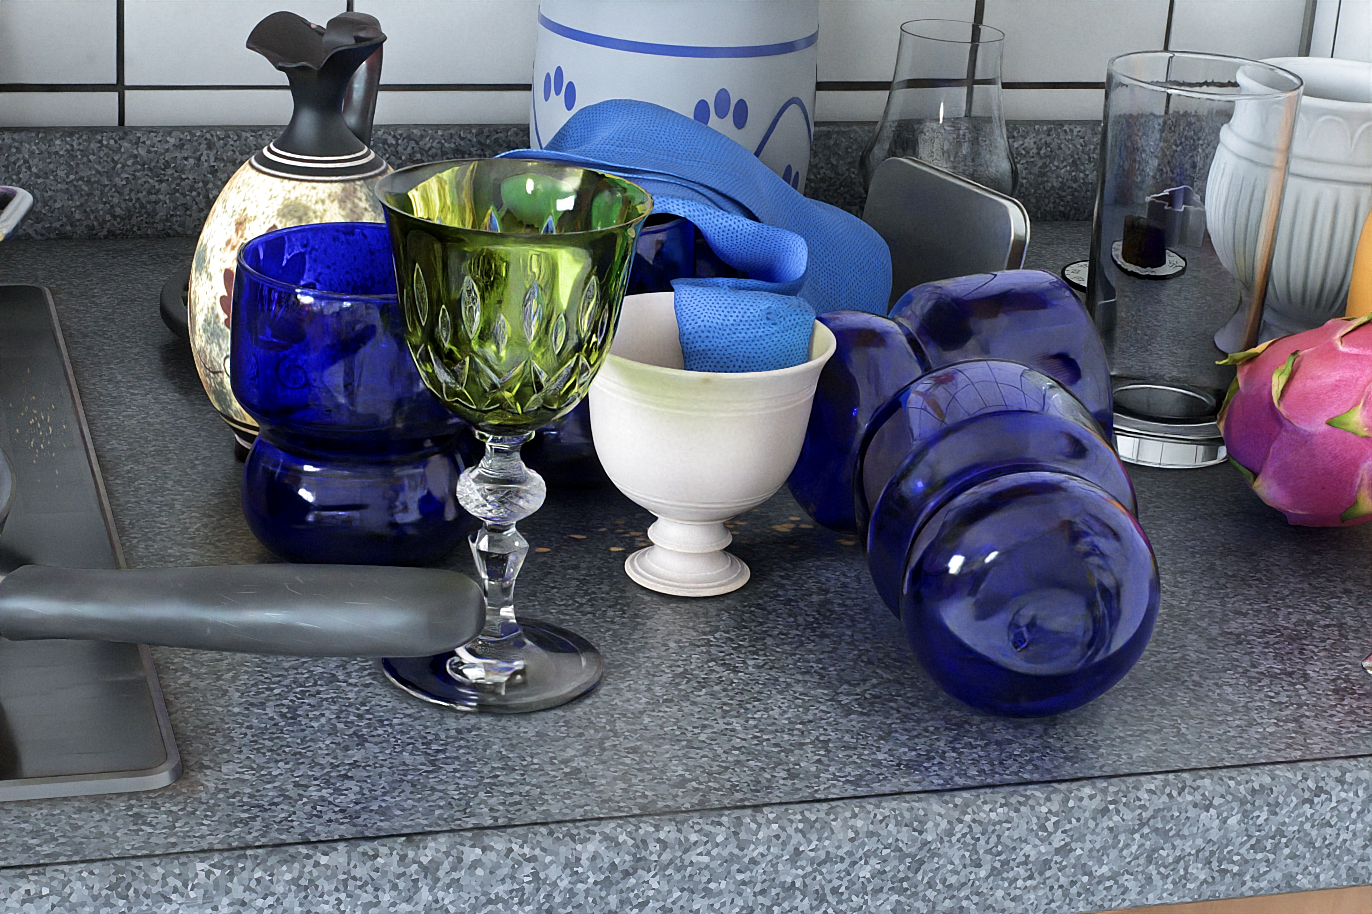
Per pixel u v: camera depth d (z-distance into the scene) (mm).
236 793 759
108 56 1229
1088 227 1362
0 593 748
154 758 765
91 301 1150
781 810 772
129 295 1160
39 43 1218
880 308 1095
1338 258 1097
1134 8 1367
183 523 935
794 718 827
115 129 1236
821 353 892
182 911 720
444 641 695
